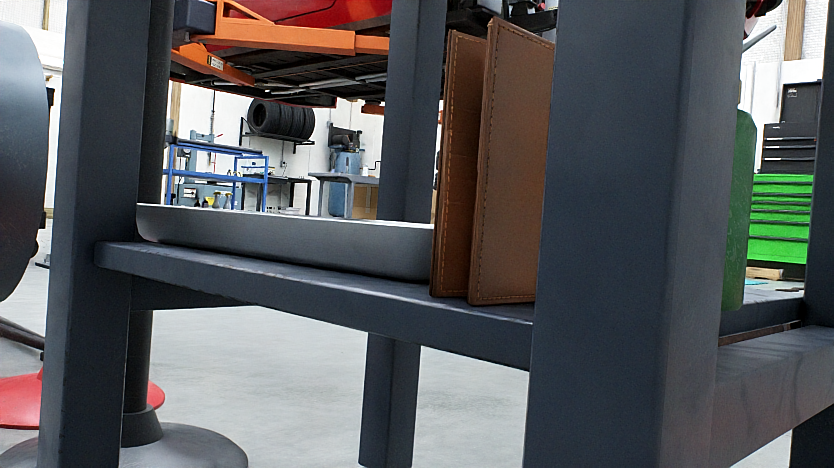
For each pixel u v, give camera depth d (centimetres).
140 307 58.5
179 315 203.8
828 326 50.4
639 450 21.7
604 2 23.1
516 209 31.4
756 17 322.7
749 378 29.8
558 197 24.0
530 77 31.5
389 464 81.3
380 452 81.5
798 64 745.6
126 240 56.5
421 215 82.5
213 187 941.7
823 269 50.7
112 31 54.6
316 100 557.6
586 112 23.4
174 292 60.7
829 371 40.9
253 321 203.0
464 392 136.6
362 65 403.1
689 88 21.3
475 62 32.6
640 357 21.8
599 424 22.6
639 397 21.7
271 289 38.0
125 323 56.9
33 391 104.1
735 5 23.7
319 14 335.2
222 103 1054.9
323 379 138.6
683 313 22.2
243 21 309.4
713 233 23.6
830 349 40.7
